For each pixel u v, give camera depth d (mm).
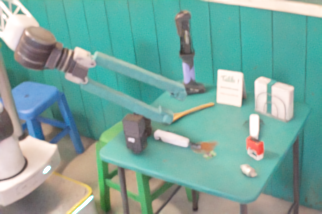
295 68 2172
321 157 2315
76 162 3039
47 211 2265
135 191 2762
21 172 2182
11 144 2150
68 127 2992
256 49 2238
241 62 2320
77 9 2744
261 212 2519
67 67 1372
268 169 1670
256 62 2271
